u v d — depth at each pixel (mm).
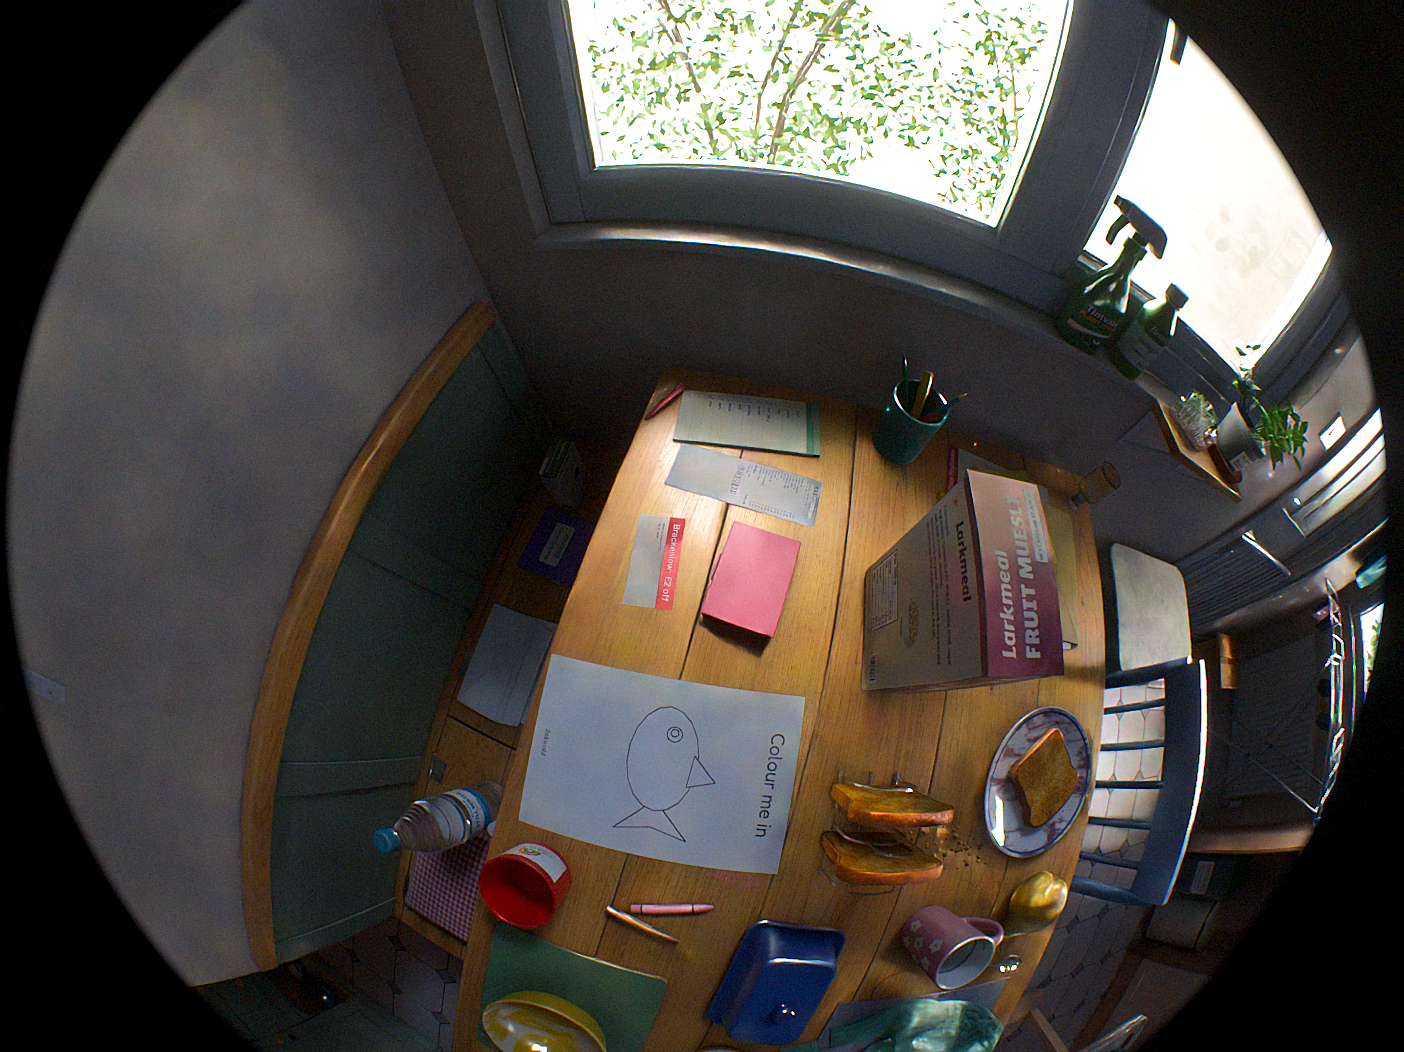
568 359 721
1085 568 441
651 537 492
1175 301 209
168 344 121
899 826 240
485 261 525
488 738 634
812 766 368
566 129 344
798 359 586
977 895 266
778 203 402
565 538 805
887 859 249
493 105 277
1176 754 223
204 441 198
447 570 643
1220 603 643
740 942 277
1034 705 368
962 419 574
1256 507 296
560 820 347
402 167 307
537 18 187
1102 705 347
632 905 298
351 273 322
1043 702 367
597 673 421
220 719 212
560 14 191
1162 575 577
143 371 100
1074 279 321
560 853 329
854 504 503
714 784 365
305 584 344
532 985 233
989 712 373
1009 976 181
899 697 394
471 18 152
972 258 370
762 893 306
